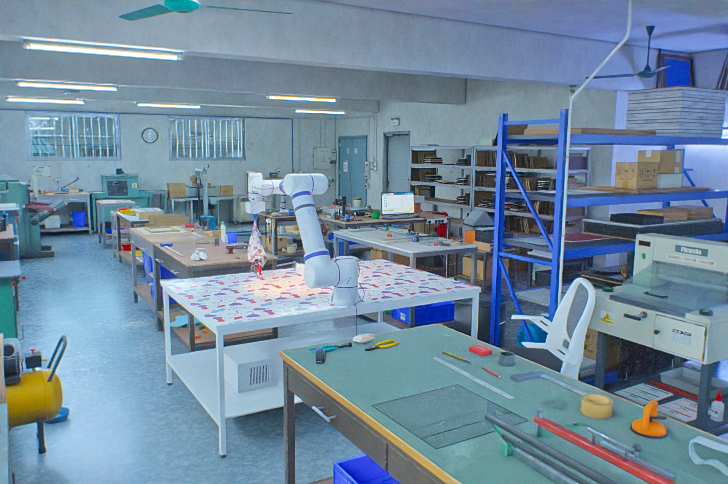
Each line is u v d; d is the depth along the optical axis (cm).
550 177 968.5
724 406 365.7
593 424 209.2
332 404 242.6
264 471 334.7
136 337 569.1
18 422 344.8
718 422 344.0
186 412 408.6
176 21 527.4
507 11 629.6
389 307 394.4
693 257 357.9
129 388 448.6
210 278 456.3
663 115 464.4
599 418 213.6
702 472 178.5
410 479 196.8
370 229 666.4
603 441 188.7
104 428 384.5
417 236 589.4
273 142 1500.0
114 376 471.9
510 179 955.2
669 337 331.5
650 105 473.0
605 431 204.1
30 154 1250.8
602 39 783.8
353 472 292.0
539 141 452.3
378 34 627.6
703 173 881.0
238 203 1421.1
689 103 456.0
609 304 364.2
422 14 646.5
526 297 435.6
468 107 1126.4
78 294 733.5
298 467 339.2
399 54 643.2
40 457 348.0
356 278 382.6
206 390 387.8
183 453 353.8
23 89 1039.0
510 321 631.6
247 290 418.7
